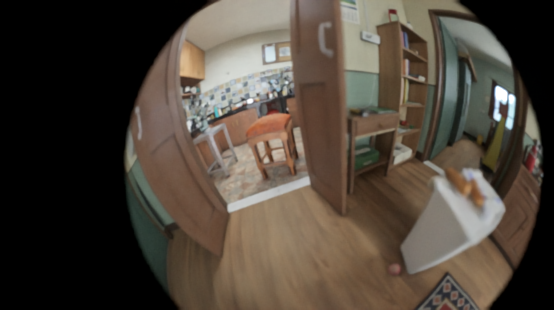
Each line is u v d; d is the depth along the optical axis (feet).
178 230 1.960
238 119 6.715
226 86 6.292
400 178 4.127
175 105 1.003
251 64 6.412
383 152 4.387
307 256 2.296
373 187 3.884
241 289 1.408
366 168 3.592
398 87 2.849
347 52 2.471
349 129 2.706
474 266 1.107
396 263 1.994
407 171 4.409
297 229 2.845
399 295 1.401
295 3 0.958
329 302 1.479
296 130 8.654
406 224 2.723
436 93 3.137
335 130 1.957
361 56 2.670
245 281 1.603
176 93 0.949
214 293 1.001
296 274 1.949
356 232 2.732
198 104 5.002
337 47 1.154
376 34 2.340
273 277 1.831
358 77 3.015
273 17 3.518
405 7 1.521
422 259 1.385
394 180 4.069
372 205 3.334
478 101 5.534
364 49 2.564
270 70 7.462
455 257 1.613
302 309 1.326
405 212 3.017
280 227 2.873
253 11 2.056
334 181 2.669
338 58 1.247
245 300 1.214
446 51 2.035
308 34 1.373
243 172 4.873
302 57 1.748
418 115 4.138
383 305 1.302
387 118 2.902
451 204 0.974
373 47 2.602
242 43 4.856
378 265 2.034
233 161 5.770
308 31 1.330
